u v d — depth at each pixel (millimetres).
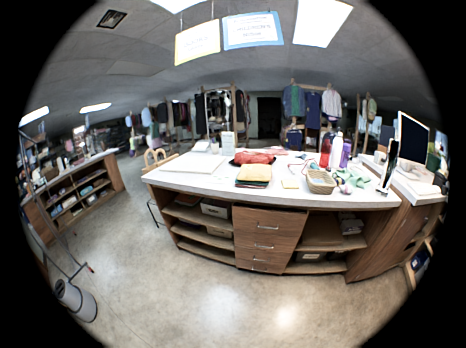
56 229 612
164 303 590
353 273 529
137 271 811
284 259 694
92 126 4753
